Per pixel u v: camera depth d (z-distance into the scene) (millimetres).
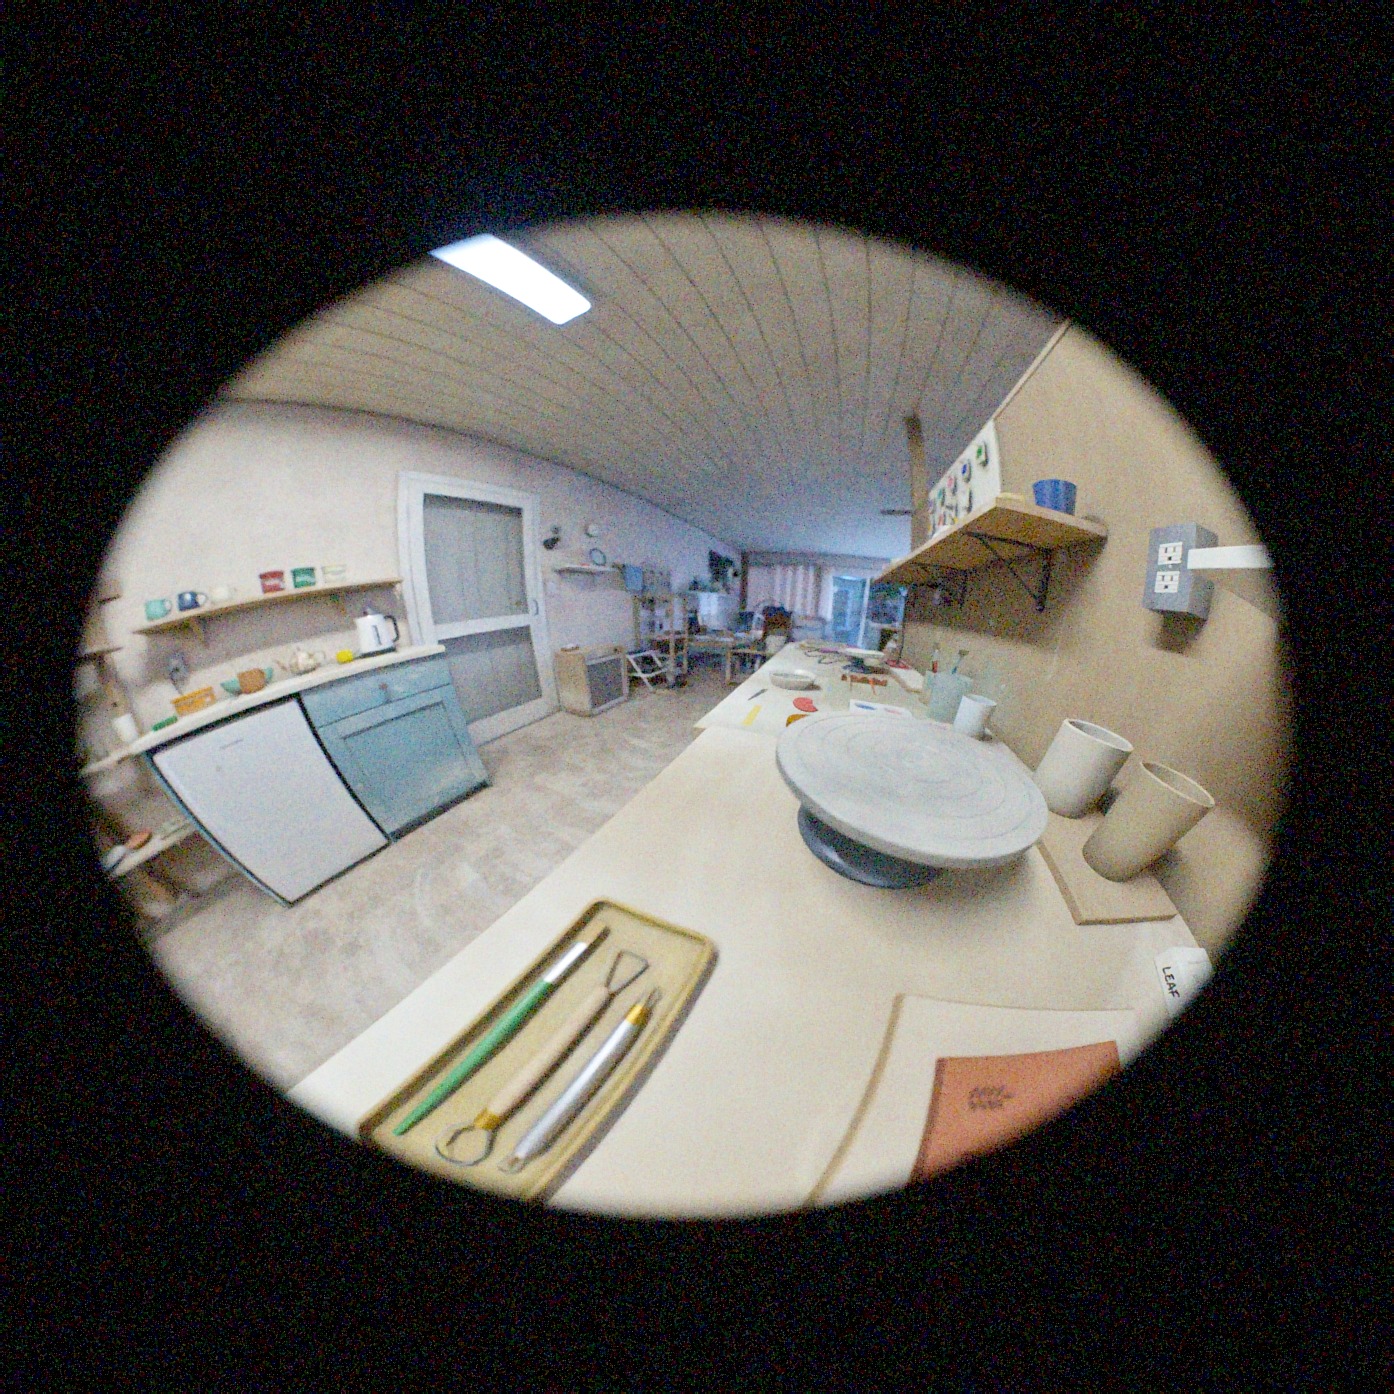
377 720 824
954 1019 58
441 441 857
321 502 553
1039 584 333
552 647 2257
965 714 451
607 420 1103
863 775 177
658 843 229
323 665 859
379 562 953
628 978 112
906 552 3966
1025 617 394
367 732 796
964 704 452
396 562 1033
